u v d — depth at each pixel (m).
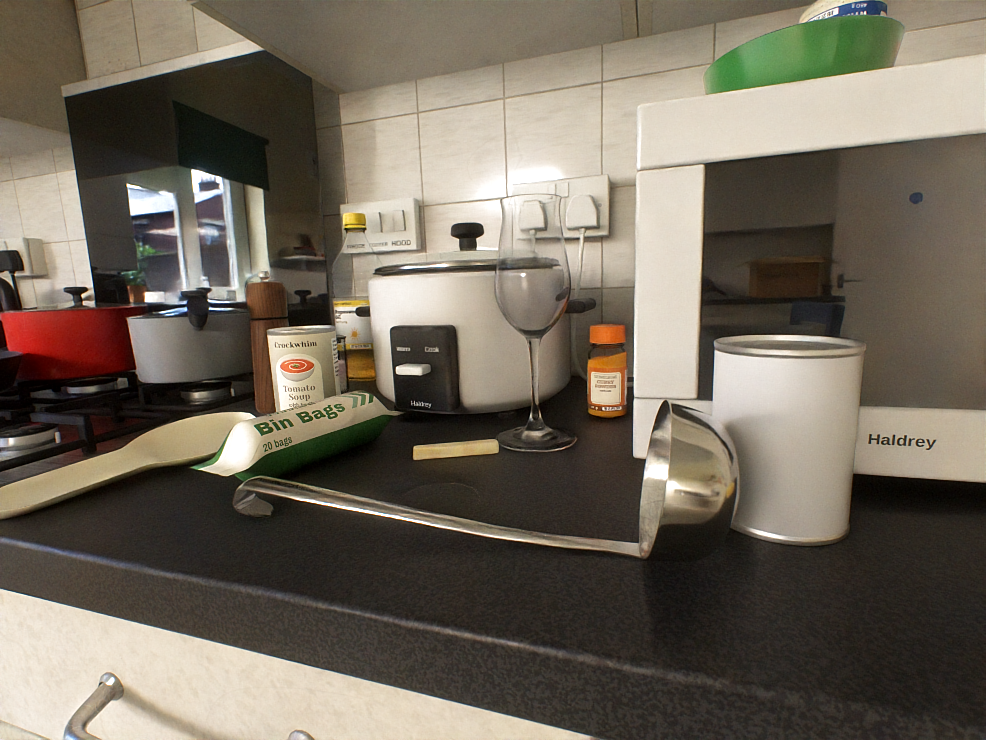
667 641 0.201
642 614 0.218
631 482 0.362
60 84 0.971
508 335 0.515
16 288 1.117
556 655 0.200
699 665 0.188
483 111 0.771
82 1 0.981
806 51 0.370
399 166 0.830
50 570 0.301
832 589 0.230
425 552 0.277
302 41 0.661
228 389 0.796
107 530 0.318
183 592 0.266
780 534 0.271
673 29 0.667
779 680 0.180
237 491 0.317
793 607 0.219
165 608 0.273
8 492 0.361
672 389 0.353
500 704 0.213
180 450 0.459
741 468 0.279
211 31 0.900
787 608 0.219
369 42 0.670
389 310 0.538
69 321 0.776
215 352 0.719
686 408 0.245
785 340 0.317
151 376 0.706
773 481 0.268
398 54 0.707
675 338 0.347
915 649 0.192
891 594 0.225
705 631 0.206
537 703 0.207
